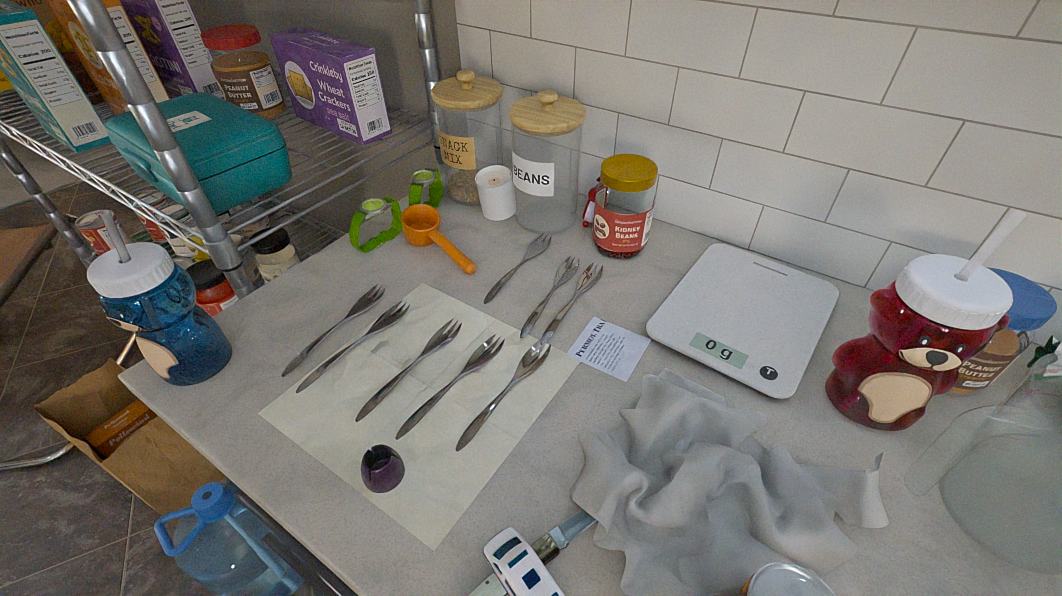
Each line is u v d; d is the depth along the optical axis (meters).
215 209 0.667
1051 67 0.456
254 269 1.181
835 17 0.519
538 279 0.680
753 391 0.542
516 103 0.689
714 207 0.716
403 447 0.496
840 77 0.546
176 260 1.088
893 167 0.566
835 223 0.635
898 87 0.523
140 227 2.364
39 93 0.743
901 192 0.576
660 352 0.583
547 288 0.667
